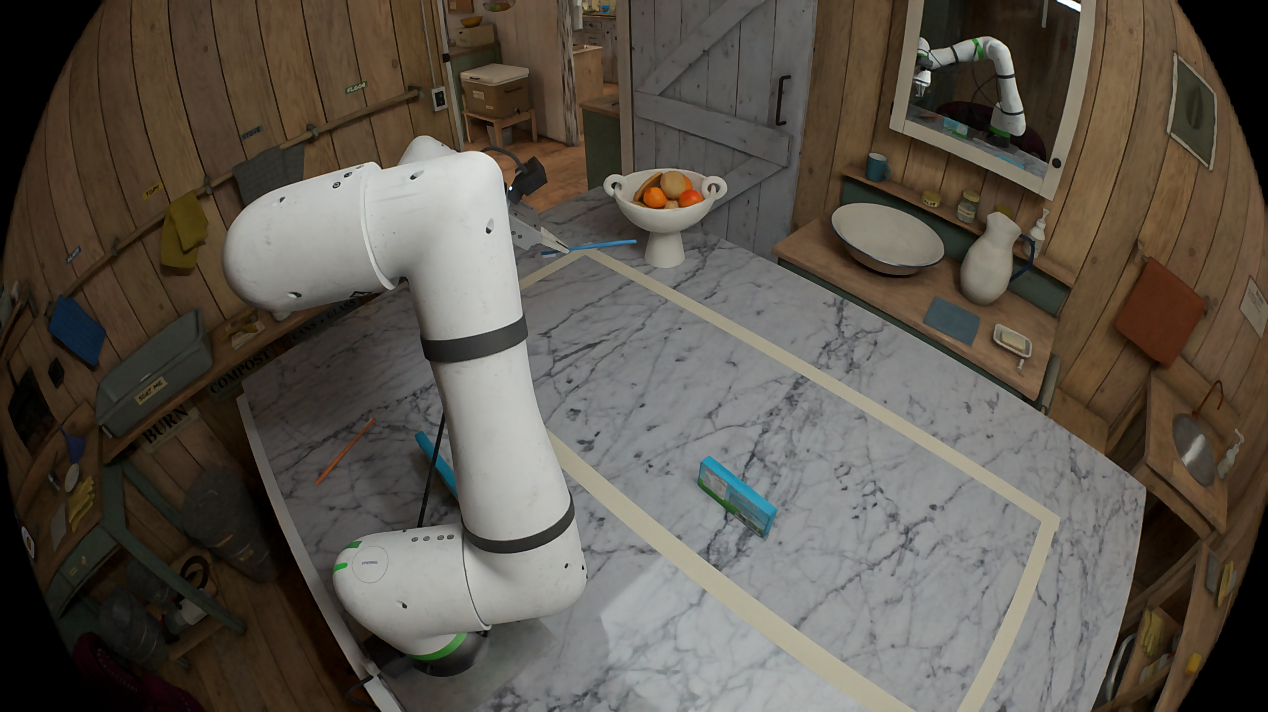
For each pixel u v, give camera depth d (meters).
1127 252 1.043
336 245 0.382
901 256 1.553
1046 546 0.730
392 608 0.488
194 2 0.733
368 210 0.390
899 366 1.089
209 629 1.227
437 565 0.510
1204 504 0.706
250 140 1.126
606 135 2.625
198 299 1.211
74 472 0.810
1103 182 1.018
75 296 0.812
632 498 0.877
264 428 0.980
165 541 1.354
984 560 0.735
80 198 0.715
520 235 0.913
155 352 1.116
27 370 0.619
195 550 1.452
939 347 1.307
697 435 0.972
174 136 0.921
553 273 1.363
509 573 0.508
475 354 0.443
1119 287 1.112
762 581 0.756
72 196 0.681
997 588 0.692
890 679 0.614
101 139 0.702
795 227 2.043
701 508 0.859
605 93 5.615
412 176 0.400
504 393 0.470
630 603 0.738
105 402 0.955
